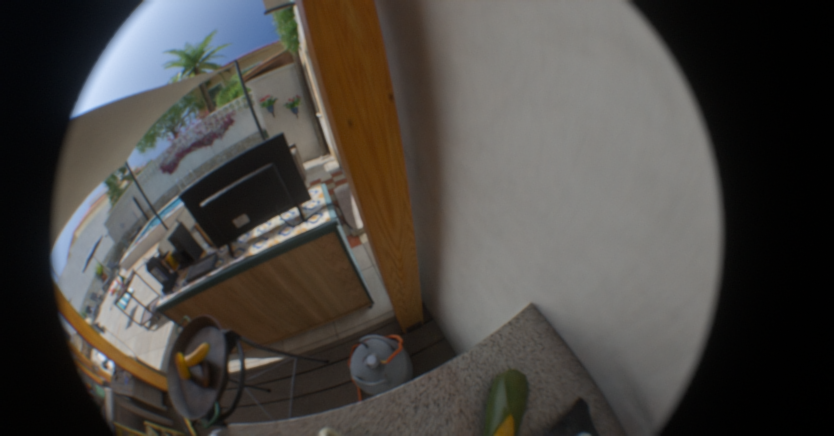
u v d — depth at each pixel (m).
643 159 0.071
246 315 0.900
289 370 1.056
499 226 0.354
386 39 0.373
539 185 0.230
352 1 0.193
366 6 0.208
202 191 0.574
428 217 0.678
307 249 0.823
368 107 0.349
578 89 0.109
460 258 0.568
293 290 0.932
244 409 0.808
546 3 0.062
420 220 0.764
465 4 0.148
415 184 0.666
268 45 6.365
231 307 0.823
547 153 0.195
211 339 0.476
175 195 5.943
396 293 0.802
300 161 3.290
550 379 0.204
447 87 0.306
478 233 0.433
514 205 0.295
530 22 0.100
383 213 0.528
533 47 0.124
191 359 0.346
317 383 0.984
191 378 0.349
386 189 0.487
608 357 0.139
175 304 0.627
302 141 3.939
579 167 0.157
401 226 0.583
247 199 0.682
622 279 0.126
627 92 0.055
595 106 0.101
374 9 0.216
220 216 0.651
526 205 0.269
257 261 0.735
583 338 0.197
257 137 6.713
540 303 0.297
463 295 0.642
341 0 0.186
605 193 0.133
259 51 6.414
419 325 1.149
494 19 0.136
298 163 3.002
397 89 0.473
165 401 0.621
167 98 1.153
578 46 0.074
